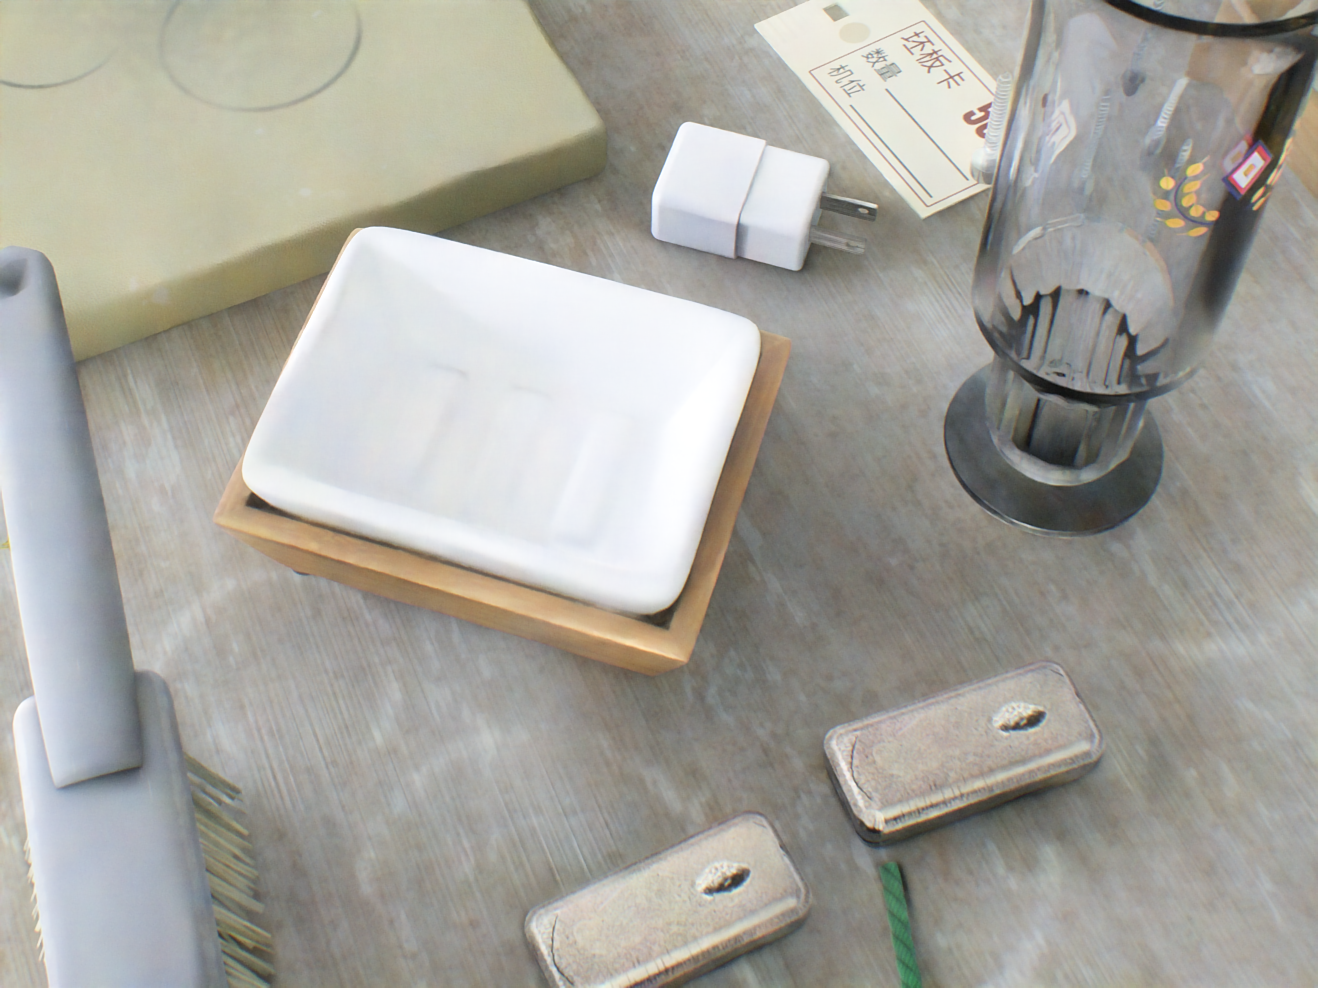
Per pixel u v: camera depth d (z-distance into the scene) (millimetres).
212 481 592
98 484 516
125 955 448
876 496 577
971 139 651
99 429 605
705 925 487
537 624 527
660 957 483
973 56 674
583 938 487
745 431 549
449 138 636
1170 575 557
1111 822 517
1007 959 498
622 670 549
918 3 688
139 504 589
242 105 649
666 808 525
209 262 612
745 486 539
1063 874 509
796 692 542
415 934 509
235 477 550
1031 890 507
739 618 556
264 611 566
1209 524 566
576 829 523
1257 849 510
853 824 508
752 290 622
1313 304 608
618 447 561
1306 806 516
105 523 509
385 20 668
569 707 543
